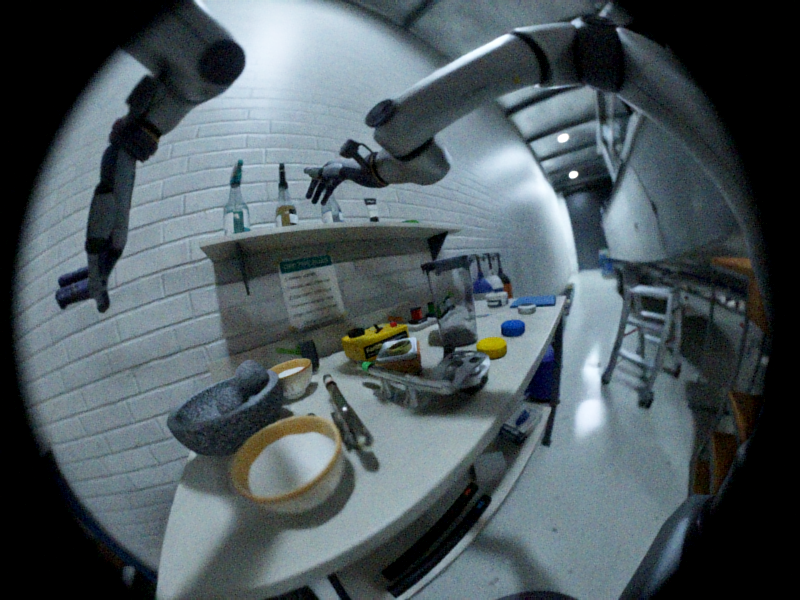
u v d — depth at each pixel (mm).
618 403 775
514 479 512
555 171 5728
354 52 695
